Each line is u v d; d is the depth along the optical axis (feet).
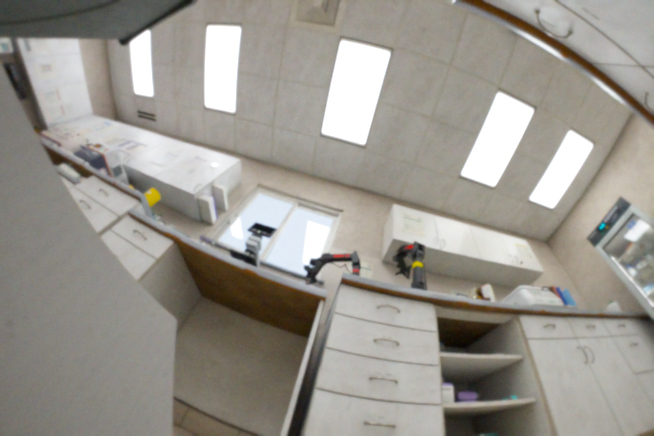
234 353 3.196
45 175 0.283
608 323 3.139
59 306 0.276
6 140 0.198
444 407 1.999
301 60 7.145
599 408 1.642
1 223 0.189
